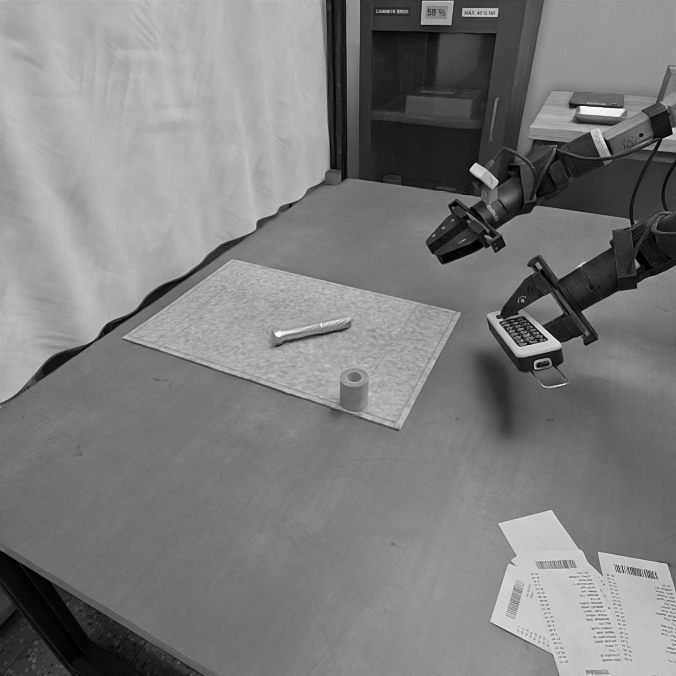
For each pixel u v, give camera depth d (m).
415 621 0.504
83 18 0.752
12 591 0.797
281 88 1.228
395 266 1.103
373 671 0.469
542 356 0.646
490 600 0.520
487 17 1.563
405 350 0.855
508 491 0.627
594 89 1.930
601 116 1.531
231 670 0.472
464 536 0.578
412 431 0.711
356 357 0.842
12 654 1.181
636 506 0.606
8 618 1.247
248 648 0.487
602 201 2.131
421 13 1.622
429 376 0.805
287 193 1.382
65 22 0.732
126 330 0.924
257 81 1.139
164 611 0.517
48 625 0.882
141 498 0.628
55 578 0.557
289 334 0.865
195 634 0.498
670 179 1.984
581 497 0.618
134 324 0.939
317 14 1.291
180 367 0.834
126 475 0.657
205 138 1.052
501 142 1.741
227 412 0.748
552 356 0.645
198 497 0.628
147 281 1.011
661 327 0.902
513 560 0.554
